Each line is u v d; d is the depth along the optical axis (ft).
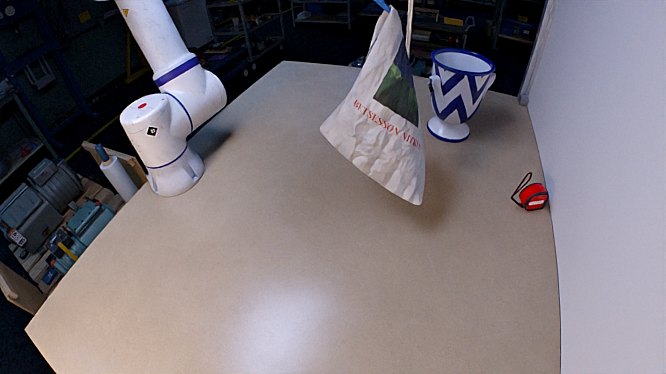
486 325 1.787
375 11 12.947
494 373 1.548
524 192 2.395
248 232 2.459
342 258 2.253
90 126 8.767
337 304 1.988
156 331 1.817
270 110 3.854
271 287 2.094
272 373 1.650
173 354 1.706
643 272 1.037
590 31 1.945
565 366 1.436
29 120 6.314
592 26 1.903
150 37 2.272
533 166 2.888
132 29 2.218
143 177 4.280
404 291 2.030
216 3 9.233
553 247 2.165
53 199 4.567
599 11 1.762
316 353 1.745
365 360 1.700
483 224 2.400
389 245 2.316
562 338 1.606
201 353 1.726
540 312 1.792
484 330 1.764
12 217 3.744
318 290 2.070
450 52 2.975
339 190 2.763
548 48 3.057
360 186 2.788
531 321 1.756
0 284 2.312
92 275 2.123
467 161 2.979
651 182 1.112
